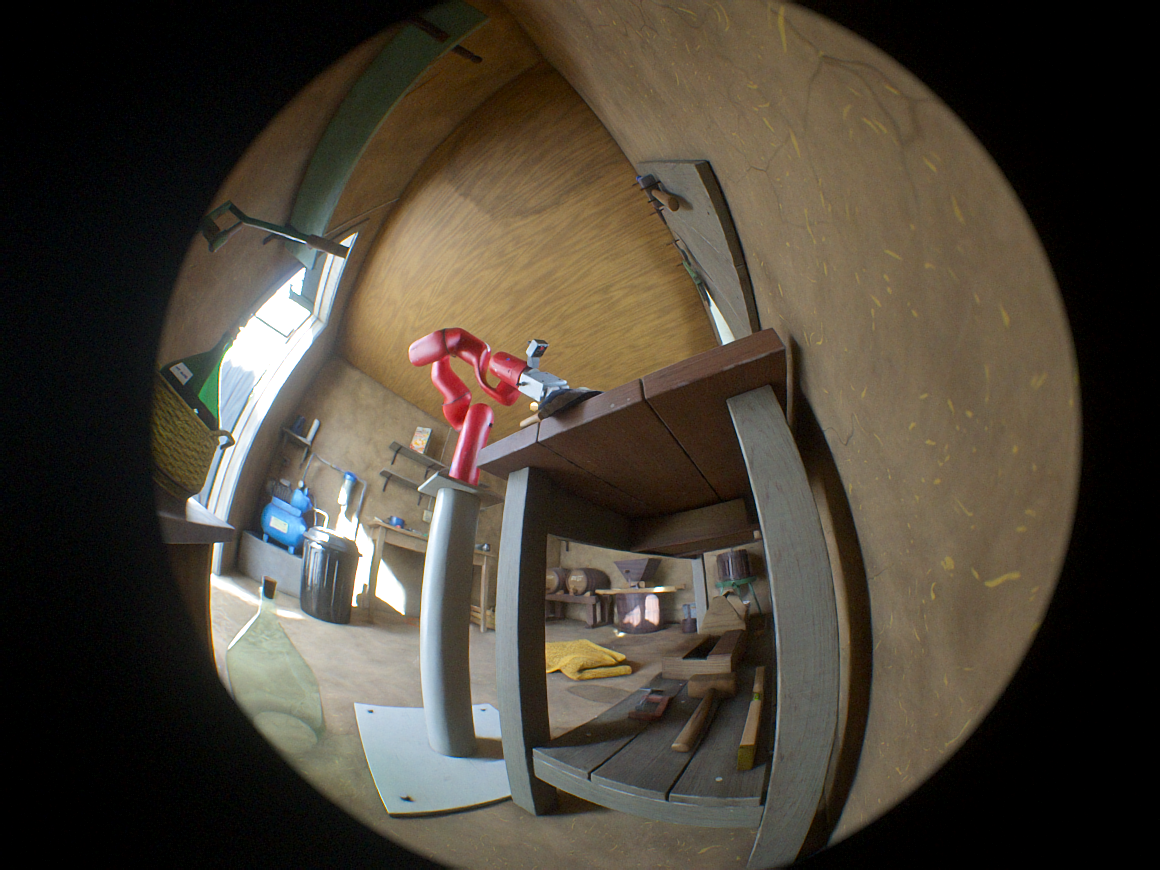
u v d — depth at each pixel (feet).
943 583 0.172
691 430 1.381
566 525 1.976
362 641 2.119
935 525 0.235
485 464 1.666
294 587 1.993
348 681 0.926
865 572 0.597
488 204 3.203
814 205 0.328
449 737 0.786
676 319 5.766
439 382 2.416
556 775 0.535
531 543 1.472
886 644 0.335
